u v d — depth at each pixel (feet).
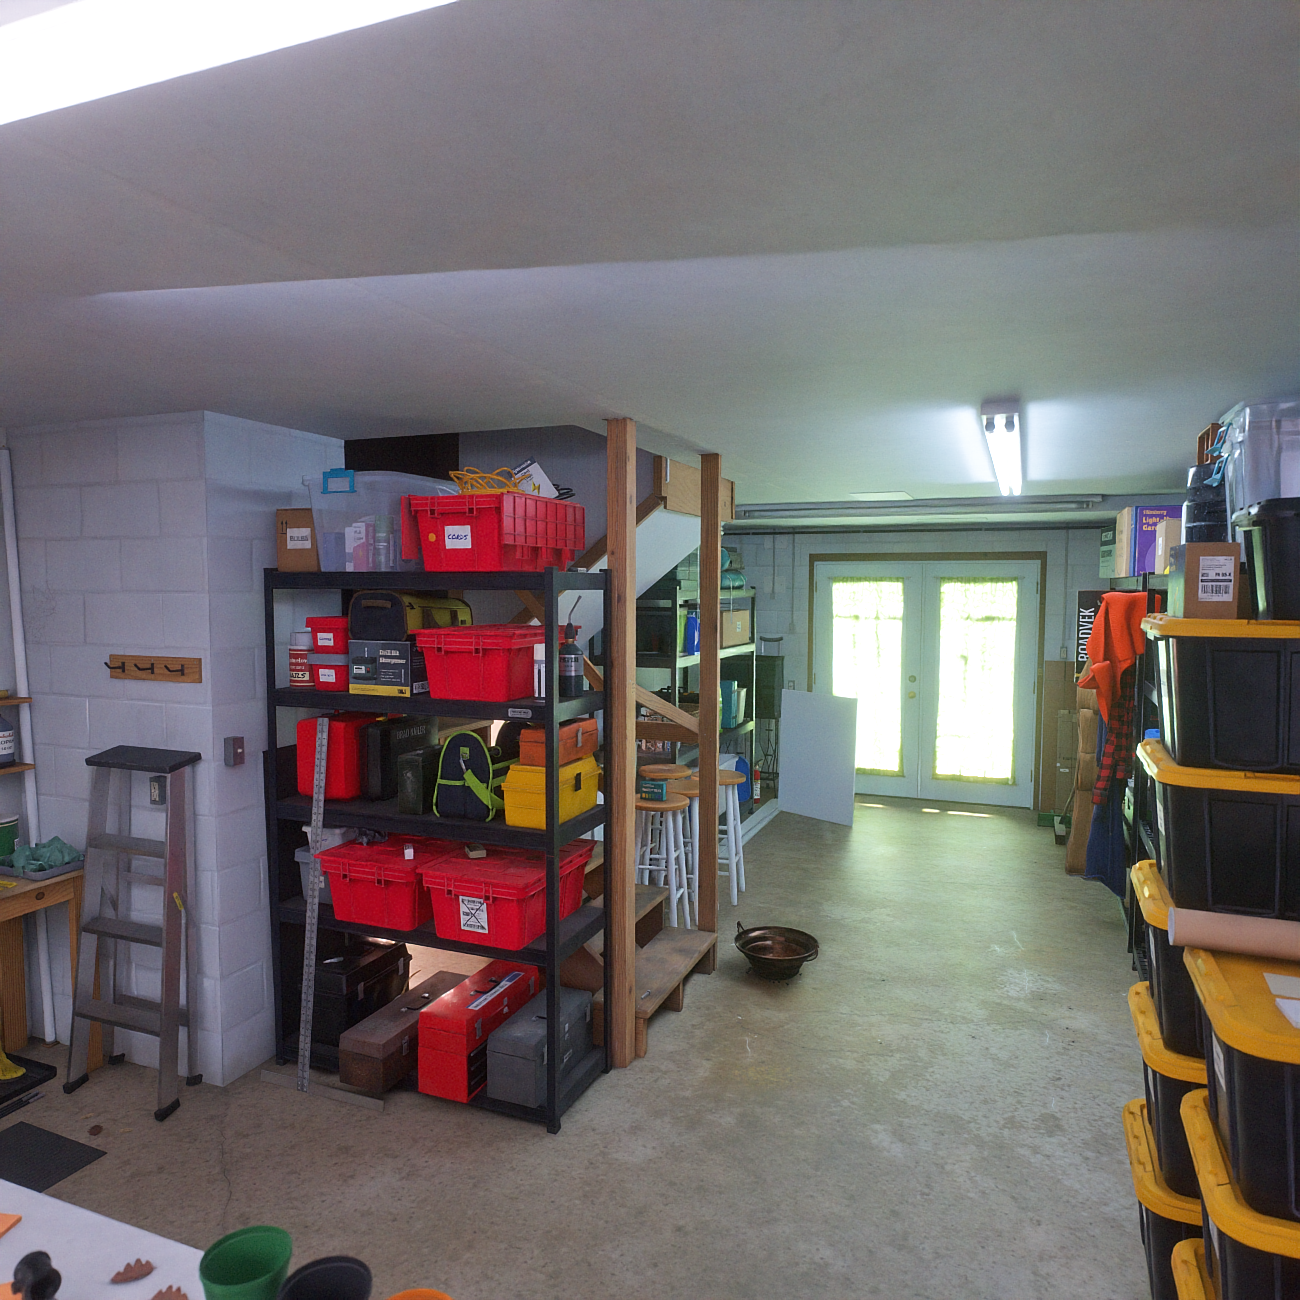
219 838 11.161
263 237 5.389
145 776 11.492
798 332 7.384
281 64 3.592
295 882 12.275
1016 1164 9.870
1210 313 6.836
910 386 9.377
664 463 14.687
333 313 6.902
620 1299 7.990
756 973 14.535
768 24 3.327
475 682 10.401
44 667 12.048
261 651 11.691
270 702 11.537
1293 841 7.104
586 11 3.254
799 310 6.792
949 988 14.174
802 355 8.123
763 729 28.214
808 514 22.895
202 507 10.866
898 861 20.683
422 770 10.938
